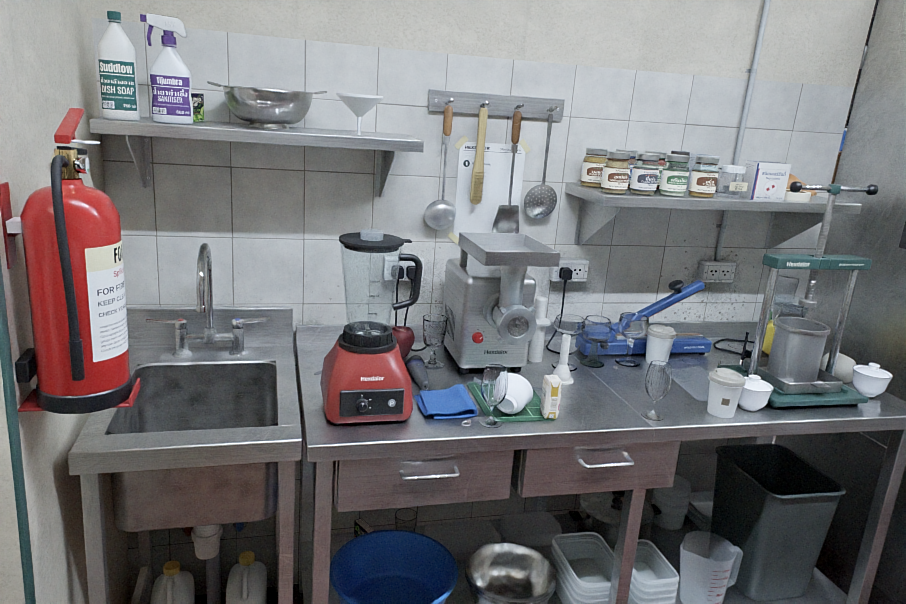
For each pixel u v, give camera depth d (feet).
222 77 6.178
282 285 6.843
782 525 6.774
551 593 6.431
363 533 7.332
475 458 5.431
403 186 6.850
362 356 5.316
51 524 4.691
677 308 8.044
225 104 6.247
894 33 7.309
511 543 6.994
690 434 5.828
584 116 7.097
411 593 6.781
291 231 6.712
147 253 6.453
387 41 6.425
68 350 3.918
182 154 6.280
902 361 7.208
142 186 6.266
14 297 3.991
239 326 6.490
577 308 7.725
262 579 6.872
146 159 6.210
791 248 8.182
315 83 6.378
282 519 5.287
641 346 7.294
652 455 5.845
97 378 4.028
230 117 6.287
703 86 7.320
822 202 7.077
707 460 8.809
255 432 5.153
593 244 7.543
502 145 6.964
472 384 6.271
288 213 6.656
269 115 5.719
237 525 7.140
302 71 6.322
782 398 6.275
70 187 3.830
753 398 6.074
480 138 6.728
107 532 6.320
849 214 7.836
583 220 7.345
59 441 4.848
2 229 3.820
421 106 6.669
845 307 6.588
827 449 8.147
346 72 6.416
